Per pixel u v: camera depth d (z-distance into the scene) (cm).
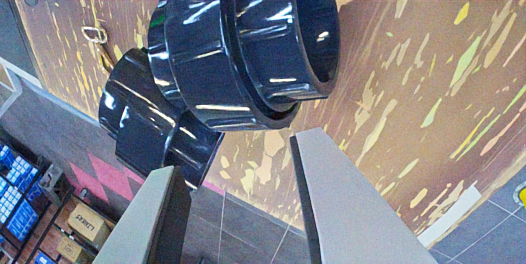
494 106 20.2
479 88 20.0
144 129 23.9
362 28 21.5
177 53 15.8
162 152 24.2
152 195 7.5
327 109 27.8
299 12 20.3
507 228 128.5
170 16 16.0
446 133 23.8
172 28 15.9
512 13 15.7
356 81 24.6
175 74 16.7
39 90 92.2
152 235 6.4
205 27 14.6
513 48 17.0
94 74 39.5
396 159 28.1
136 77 25.4
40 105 260.9
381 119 26.0
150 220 6.7
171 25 15.9
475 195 26.3
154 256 6.0
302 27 20.5
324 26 19.6
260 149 35.5
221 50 14.3
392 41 21.1
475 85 20.0
